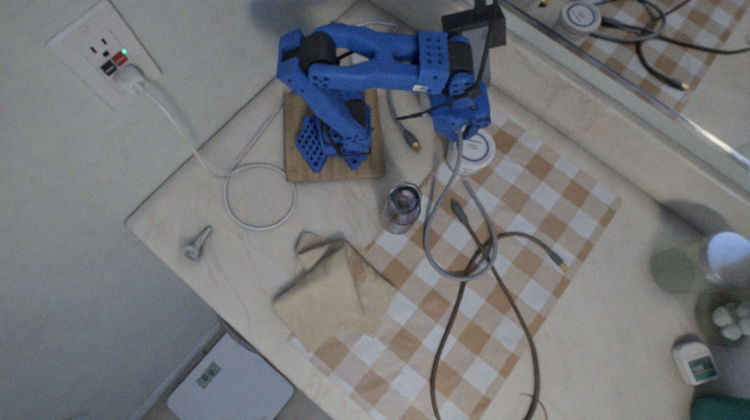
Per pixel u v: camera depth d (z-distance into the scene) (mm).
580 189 613
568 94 569
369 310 550
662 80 477
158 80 467
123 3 373
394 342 541
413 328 547
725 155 491
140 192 572
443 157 621
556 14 504
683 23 414
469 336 546
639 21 443
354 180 606
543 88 592
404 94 652
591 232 593
